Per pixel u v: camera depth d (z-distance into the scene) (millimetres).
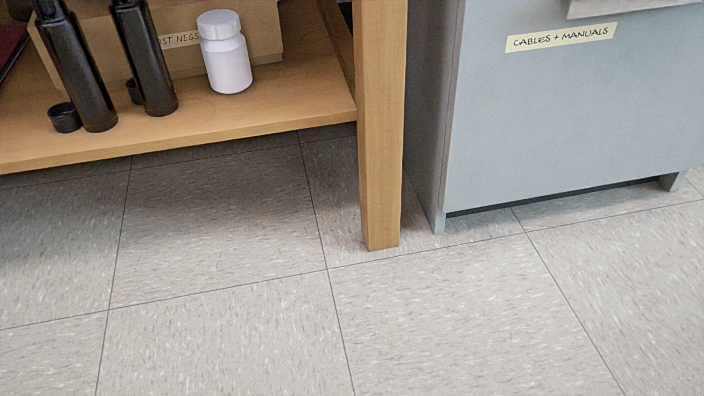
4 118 675
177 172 937
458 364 650
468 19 553
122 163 961
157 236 826
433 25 643
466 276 747
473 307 709
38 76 749
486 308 707
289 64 747
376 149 655
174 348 681
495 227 813
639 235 790
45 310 732
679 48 636
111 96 703
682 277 731
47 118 671
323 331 691
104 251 807
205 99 689
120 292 749
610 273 741
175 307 727
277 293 738
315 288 741
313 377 644
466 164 693
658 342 661
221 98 689
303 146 978
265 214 852
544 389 622
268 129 651
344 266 768
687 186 862
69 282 766
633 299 708
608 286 725
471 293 725
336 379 641
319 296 731
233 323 705
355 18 567
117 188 912
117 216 861
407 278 748
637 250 769
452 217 831
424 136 764
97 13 656
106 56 681
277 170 930
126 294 746
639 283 727
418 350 666
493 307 708
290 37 807
